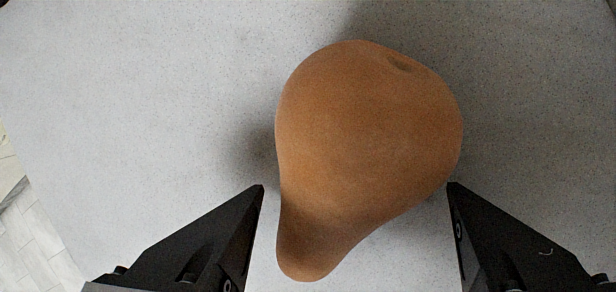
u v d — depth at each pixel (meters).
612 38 0.127
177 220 0.189
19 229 1.619
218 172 0.178
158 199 0.190
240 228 0.126
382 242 0.163
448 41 0.142
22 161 0.216
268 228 0.176
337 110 0.092
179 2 0.167
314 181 0.099
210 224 0.126
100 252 0.210
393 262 0.164
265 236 0.177
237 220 0.127
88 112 0.192
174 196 0.187
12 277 1.753
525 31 0.134
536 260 0.093
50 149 0.206
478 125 0.145
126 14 0.175
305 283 0.177
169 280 0.099
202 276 0.100
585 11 0.128
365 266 0.167
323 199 0.102
